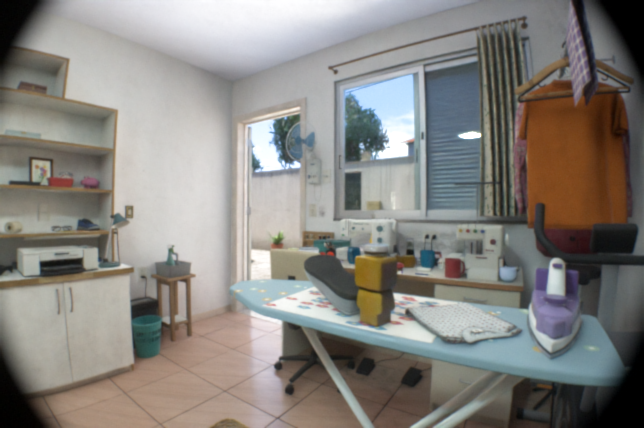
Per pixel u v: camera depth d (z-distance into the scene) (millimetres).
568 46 928
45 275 1496
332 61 2634
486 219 1973
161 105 2693
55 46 1932
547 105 1115
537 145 1140
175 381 1853
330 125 2640
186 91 2904
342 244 2317
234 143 3334
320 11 2155
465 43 2010
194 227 2994
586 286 1609
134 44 2452
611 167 987
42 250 1577
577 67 803
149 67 2580
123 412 1478
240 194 3359
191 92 2951
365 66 2452
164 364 2068
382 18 2226
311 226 2745
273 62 2952
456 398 677
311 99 2759
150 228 2622
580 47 755
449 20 2067
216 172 3214
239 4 2054
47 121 1933
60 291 1588
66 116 2041
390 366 2112
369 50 2431
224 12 2139
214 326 2864
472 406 566
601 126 1020
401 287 2191
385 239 1950
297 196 8186
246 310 3361
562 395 1034
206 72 3091
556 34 1682
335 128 2642
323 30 2406
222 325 2897
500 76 1752
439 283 1569
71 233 1875
